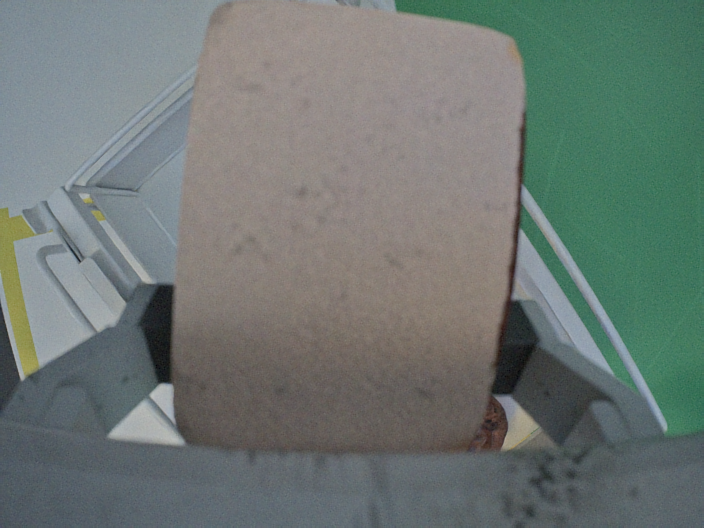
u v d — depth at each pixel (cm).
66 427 5.9
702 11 31.3
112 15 30.7
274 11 6.7
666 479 5.0
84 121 31.7
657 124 32.5
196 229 7.3
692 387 35.5
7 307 33.3
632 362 19.0
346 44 6.9
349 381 8.1
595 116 32.4
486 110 7.4
